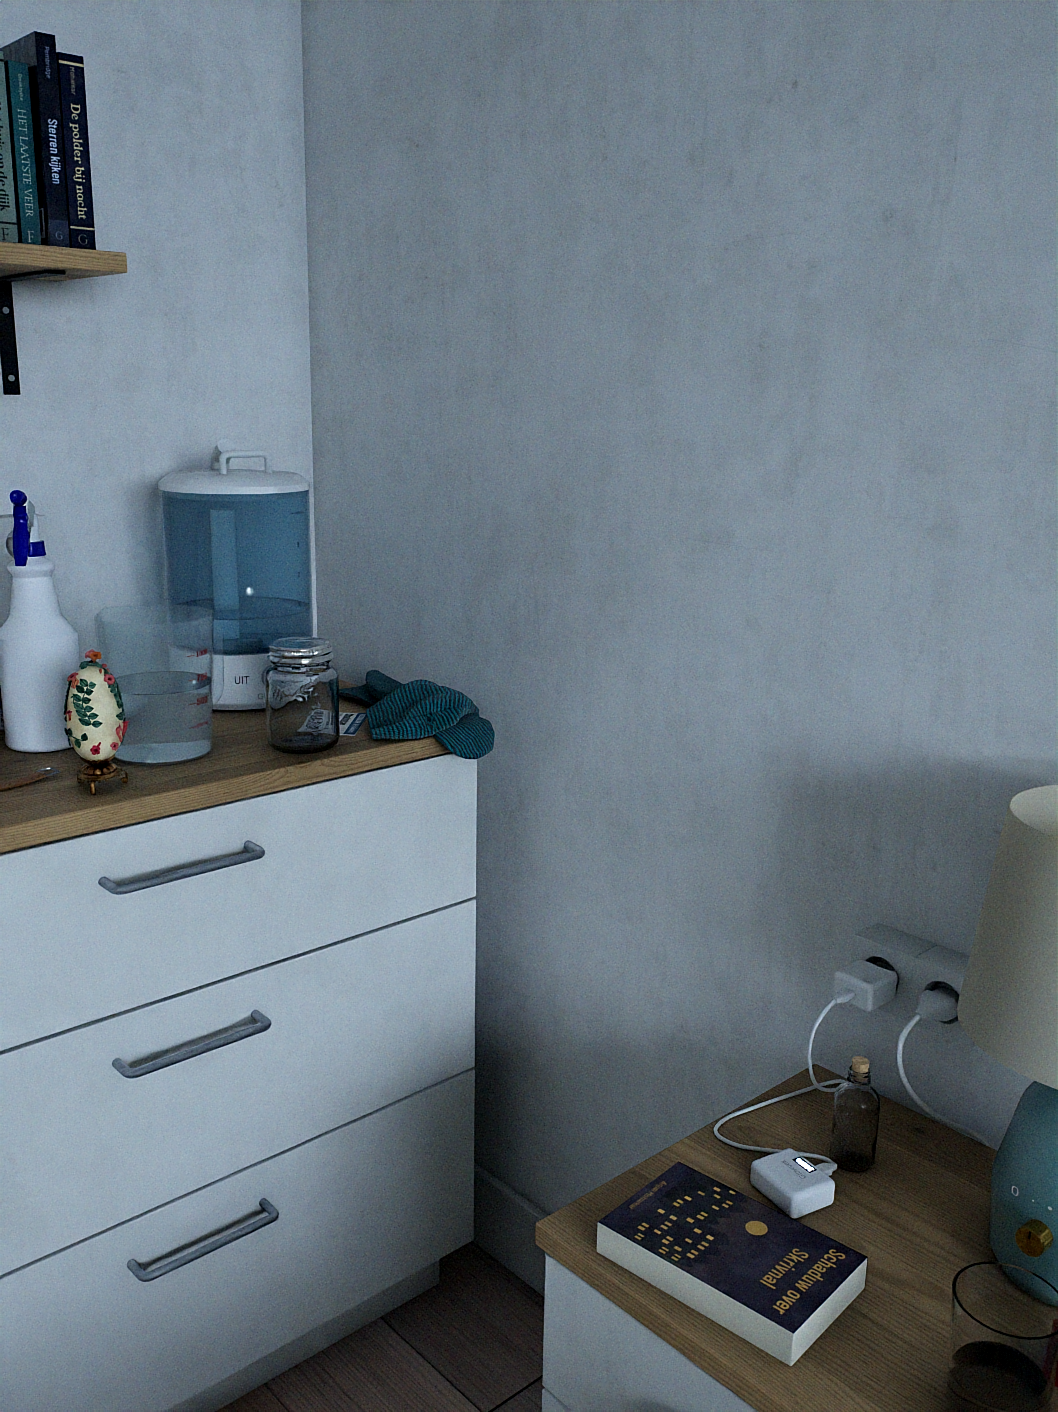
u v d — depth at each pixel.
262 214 1.729
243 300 1.735
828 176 1.148
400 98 1.581
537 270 1.447
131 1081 1.296
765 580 1.272
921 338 1.104
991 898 0.925
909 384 1.120
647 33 1.276
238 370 1.751
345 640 1.868
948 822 1.159
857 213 1.132
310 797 1.377
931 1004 1.126
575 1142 1.644
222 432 1.753
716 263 1.257
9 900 1.170
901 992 1.176
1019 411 1.049
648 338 1.338
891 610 1.169
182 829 1.278
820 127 1.146
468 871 1.560
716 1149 1.137
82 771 1.247
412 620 1.735
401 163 1.600
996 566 1.085
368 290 1.693
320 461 1.844
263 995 1.387
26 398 1.567
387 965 1.500
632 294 1.345
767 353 1.228
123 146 1.585
